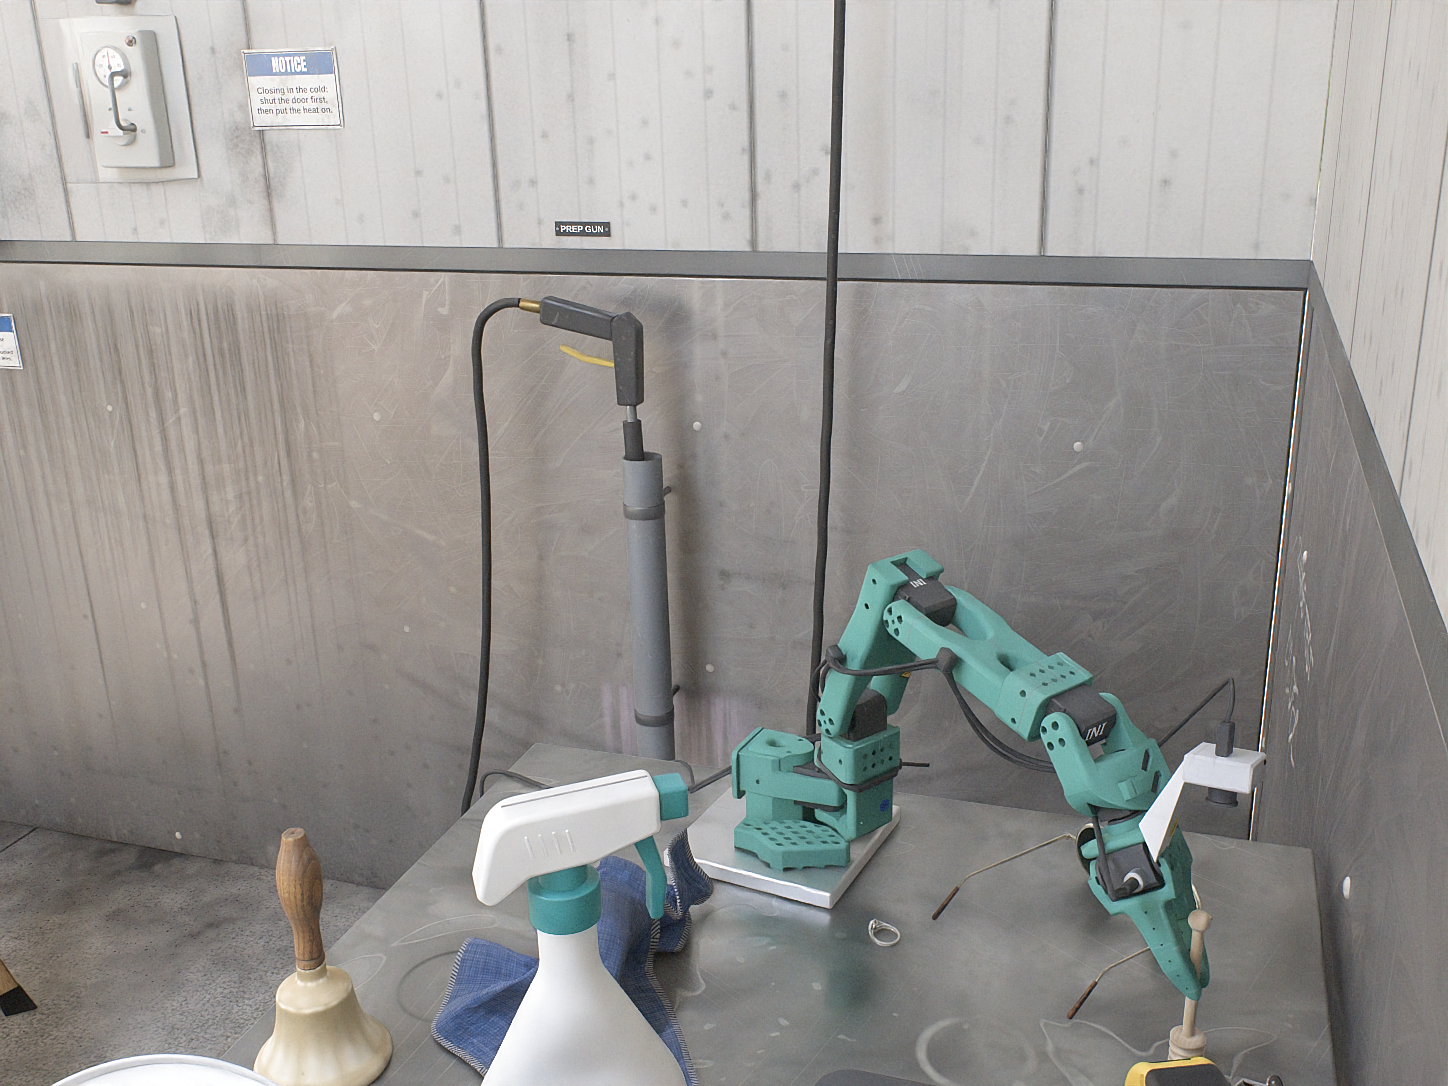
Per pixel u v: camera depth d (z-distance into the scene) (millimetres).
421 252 2215
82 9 2276
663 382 2154
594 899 630
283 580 2514
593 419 2213
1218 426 1910
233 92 2235
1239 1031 867
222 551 2538
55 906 2656
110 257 2410
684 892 964
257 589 2540
